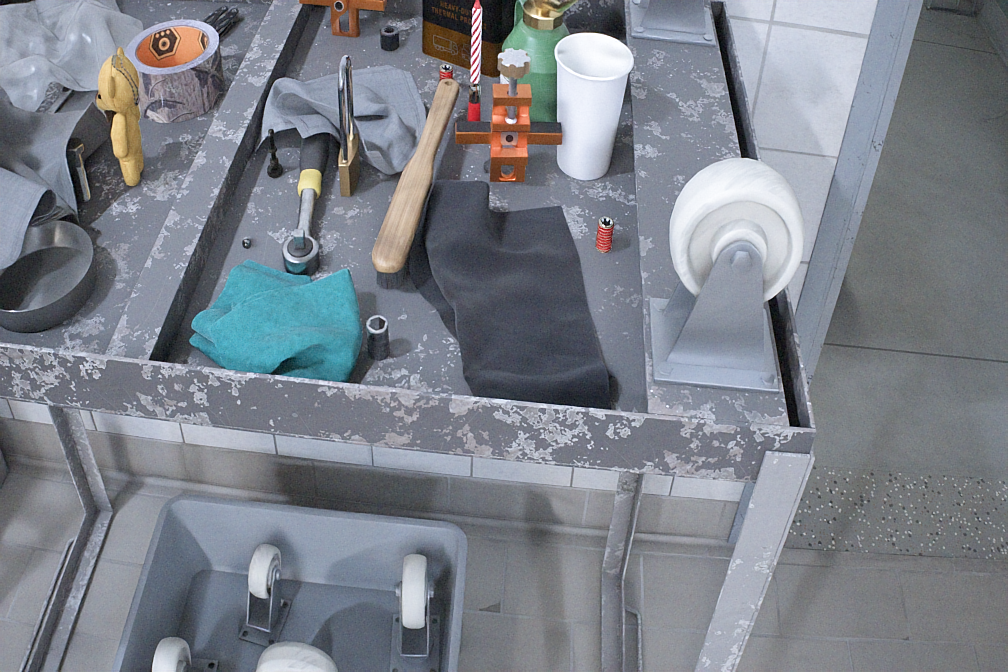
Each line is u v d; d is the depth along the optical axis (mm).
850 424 2140
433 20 1077
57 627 1666
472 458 1808
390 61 1096
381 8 1093
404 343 795
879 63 1264
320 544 1531
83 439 1720
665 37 1054
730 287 670
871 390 2215
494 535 1895
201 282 830
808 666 1727
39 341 770
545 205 930
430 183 890
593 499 1853
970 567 1885
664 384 707
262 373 723
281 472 1875
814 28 1249
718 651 855
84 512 1858
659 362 716
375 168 955
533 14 949
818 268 1480
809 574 1865
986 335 2369
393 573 1559
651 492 1830
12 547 1785
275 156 928
